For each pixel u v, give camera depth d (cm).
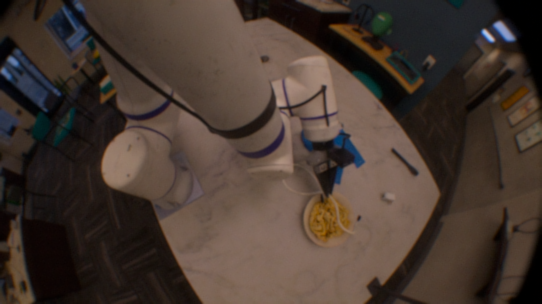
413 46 69.0
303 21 113.0
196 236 53.3
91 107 175.7
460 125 163.5
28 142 141.2
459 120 168.6
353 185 58.5
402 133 67.3
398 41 78.9
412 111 162.8
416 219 51.6
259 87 15.3
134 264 107.2
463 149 133.4
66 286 68.4
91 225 116.6
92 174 136.4
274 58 84.6
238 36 10.3
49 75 116.7
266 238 53.0
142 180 33.3
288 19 125.0
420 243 104.7
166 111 37.8
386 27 63.9
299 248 51.5
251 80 13.9
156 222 121.1
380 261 47.3
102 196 127.9
